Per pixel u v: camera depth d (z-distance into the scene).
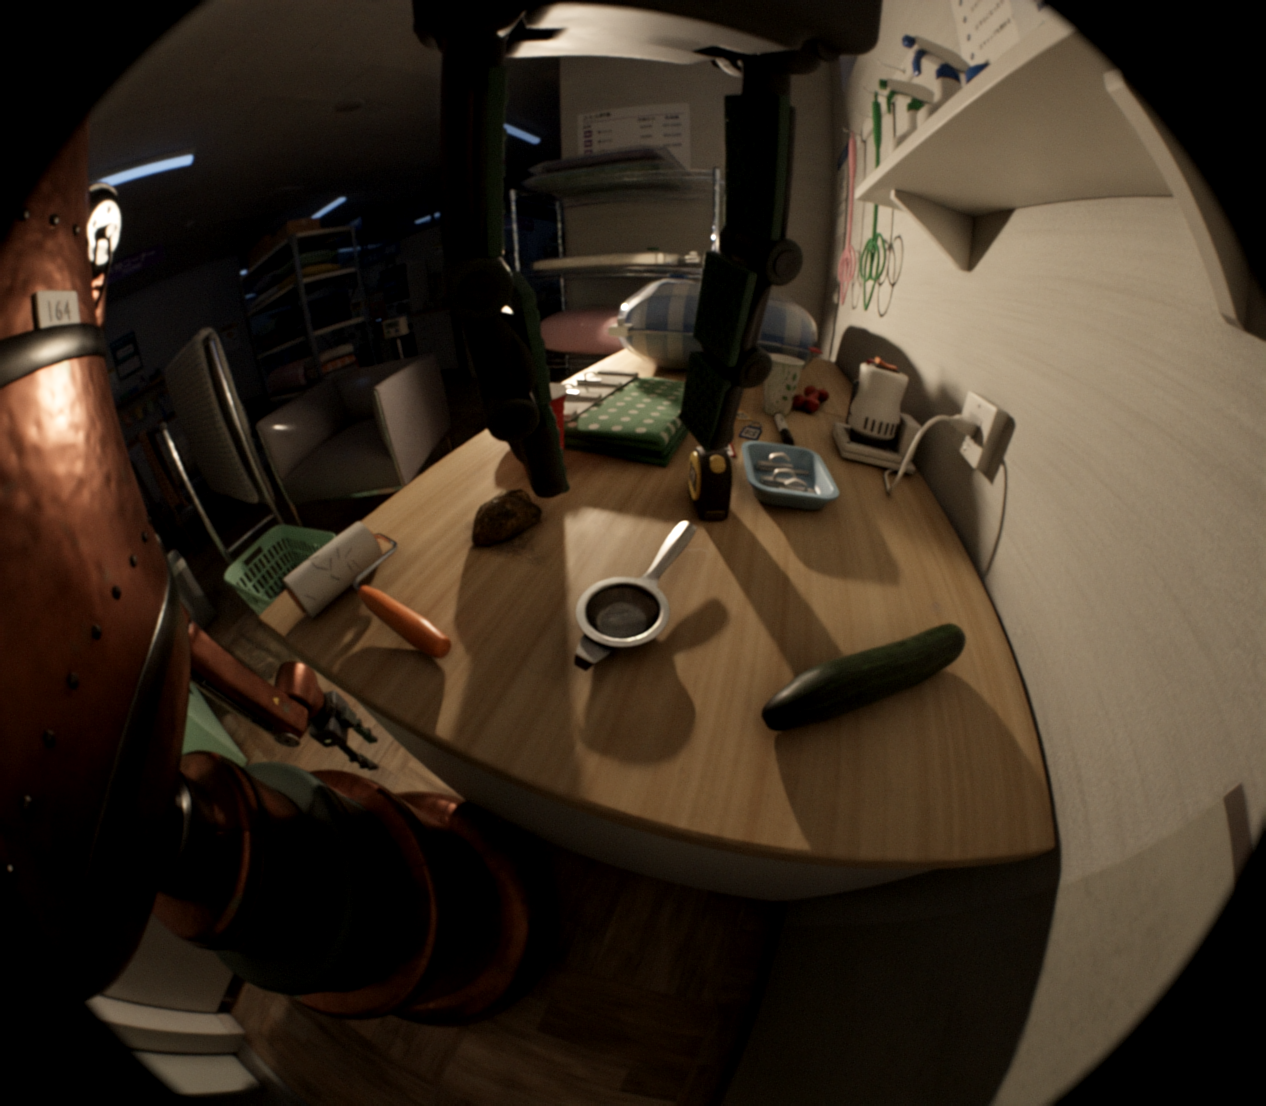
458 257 0.066
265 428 1.143
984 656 0.247
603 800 0.196
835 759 0.204
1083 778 0.114
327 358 2.150
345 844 0.259
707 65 0.816
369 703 0.247
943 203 0.266
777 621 0.298
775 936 0.508
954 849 0.138
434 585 0.336
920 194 0.273
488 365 0.092
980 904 0.150
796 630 0.289
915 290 0.516
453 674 0.263
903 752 0.199
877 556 0.357
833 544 0.374
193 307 2.094
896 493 0.462
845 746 0.210
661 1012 0.418
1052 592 0.209
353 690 0.247
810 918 0.434
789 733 0.223
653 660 0.274
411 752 0.473
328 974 0.148
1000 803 0.149
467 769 0.363
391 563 0.361
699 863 0.348
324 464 1.321
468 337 0.085
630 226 1.555
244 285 3.804
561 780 0.206
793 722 0.210
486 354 0.089
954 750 0.191
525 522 0.388
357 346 4.595
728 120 0.059
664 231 1.530
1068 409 0.184
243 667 0.370
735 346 0.109
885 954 0.220
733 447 0.555
